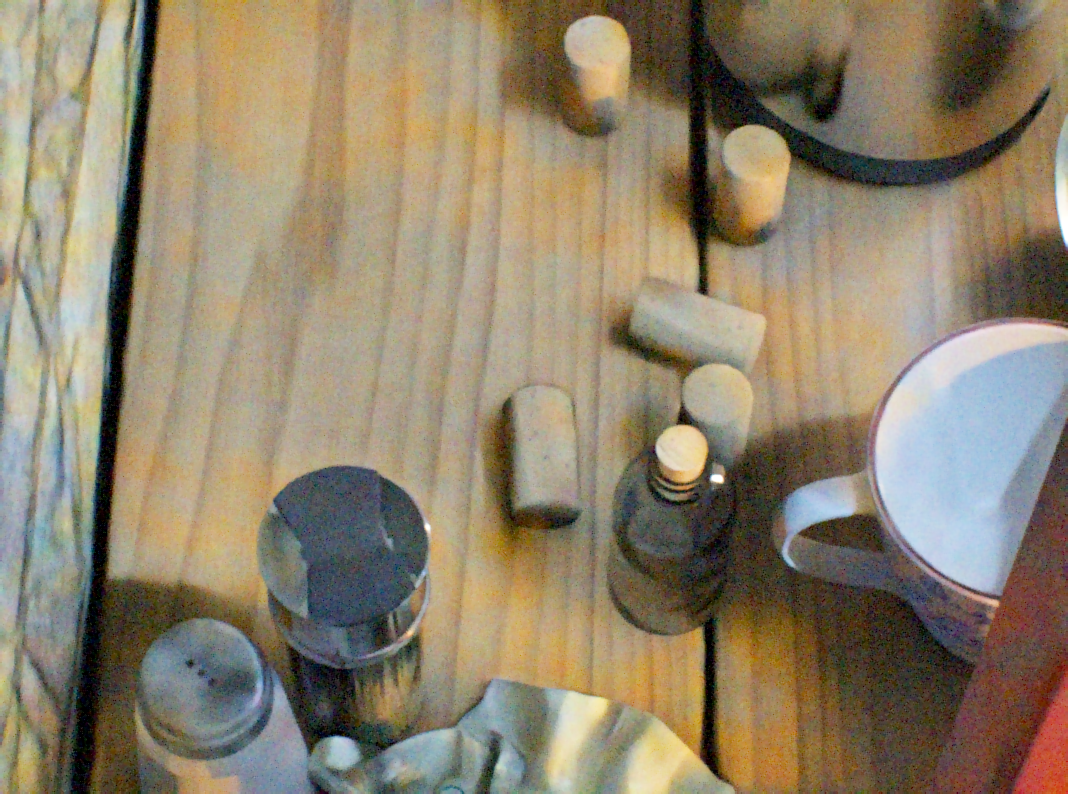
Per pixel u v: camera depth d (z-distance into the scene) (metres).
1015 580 0.627
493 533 0.970
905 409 0.904
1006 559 0.958
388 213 1.030
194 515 0.972
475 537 0.970
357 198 1.033
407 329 1.007
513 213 1.031
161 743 0.832
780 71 1.004
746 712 0.941
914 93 0.982
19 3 0.815
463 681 0.945
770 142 0.994
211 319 1.009
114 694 0.941
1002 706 0.640
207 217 1.029
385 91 1.055
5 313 0.805
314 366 1.000
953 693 0.944
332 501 0.848
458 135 1.046
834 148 1.022
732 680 0.946
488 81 1.058
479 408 0.993
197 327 1.007
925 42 0.955
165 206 1.031
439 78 1.058
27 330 0.842
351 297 1.013
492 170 1.039
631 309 1.012
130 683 0.943
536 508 0.955
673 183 1.038
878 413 0.886
